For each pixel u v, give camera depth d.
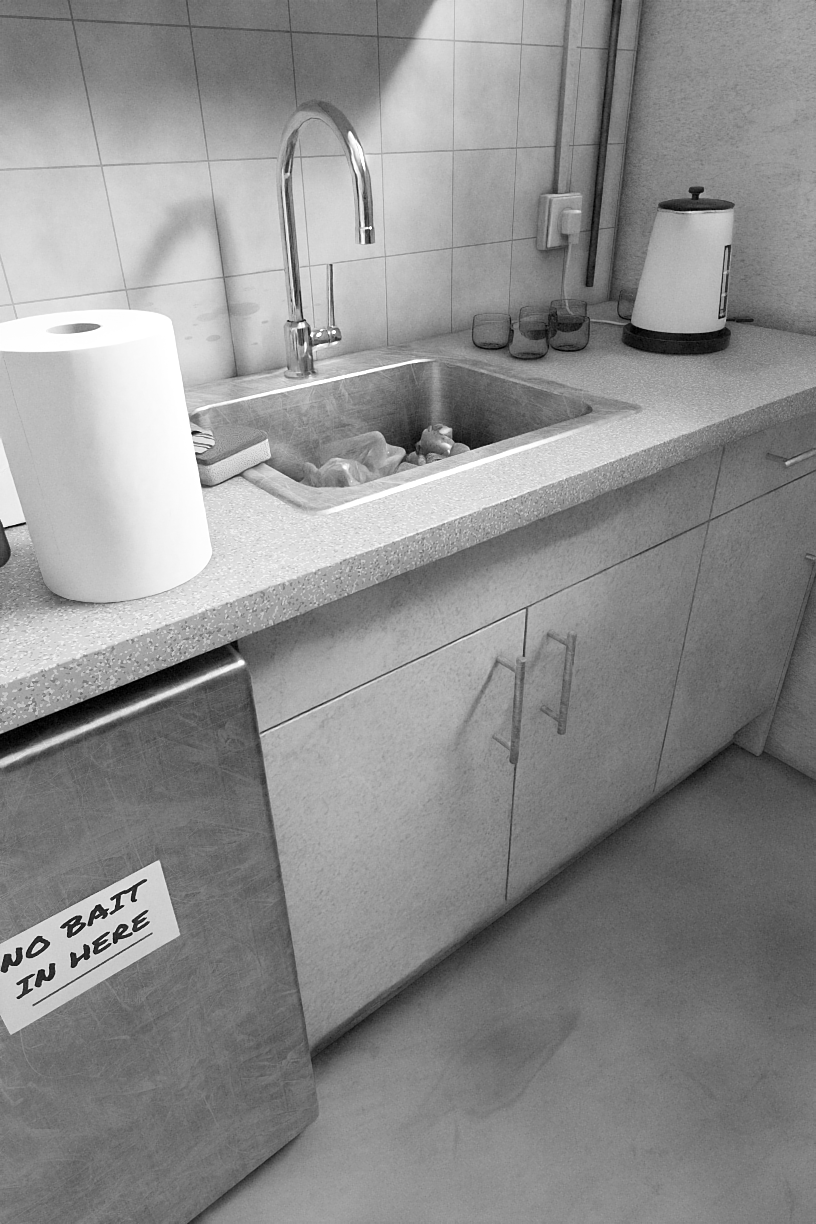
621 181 1.583
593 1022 1.264
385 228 1.293
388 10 1.149
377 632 0.828
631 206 1.595
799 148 1.316
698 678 1.397
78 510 0.600
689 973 1.334
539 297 1.573
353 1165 1.096
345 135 0.932
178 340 1.156
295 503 0.800
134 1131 0.855
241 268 1.170
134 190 1.038
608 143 1.519
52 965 0.685
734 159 1.405
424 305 1.406
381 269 1.320
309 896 0.944
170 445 0.617
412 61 1.204
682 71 1.424
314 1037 1.084
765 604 1.448
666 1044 1.232
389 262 1.324
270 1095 0.999
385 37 1.163
